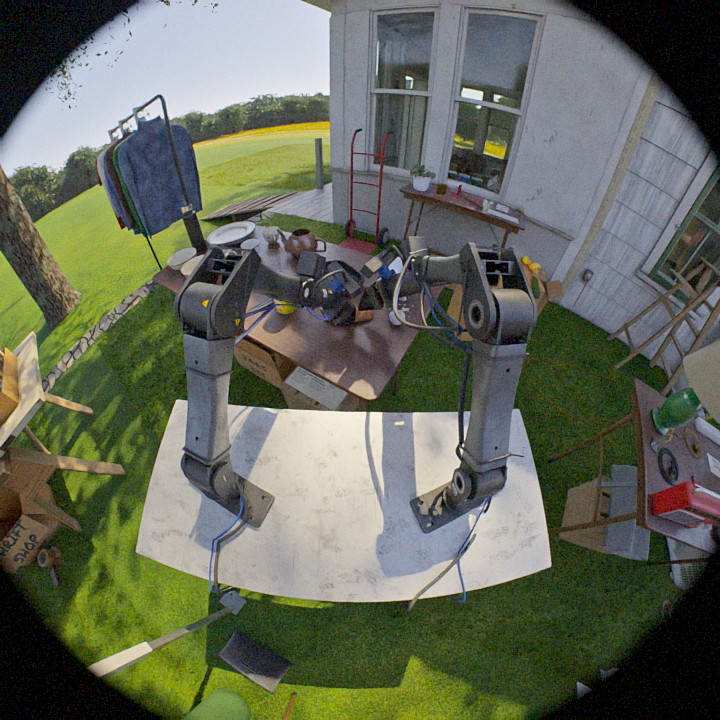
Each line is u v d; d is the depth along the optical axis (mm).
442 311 387
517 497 431
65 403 1042
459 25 845
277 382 1421
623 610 500
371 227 2723
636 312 1565
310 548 384
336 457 499
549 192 1490
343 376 665
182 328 294
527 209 1704
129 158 813
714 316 741
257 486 444
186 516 395
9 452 430
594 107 805
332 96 1759
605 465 1094
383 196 2377
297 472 476
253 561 358
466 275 305
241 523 388
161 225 1210
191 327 306
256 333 756
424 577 348
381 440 524
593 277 1711
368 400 627
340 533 404
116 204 1141
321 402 1114
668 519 313
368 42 1204
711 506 213
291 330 765
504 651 554
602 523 556
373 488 460
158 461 460
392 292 628
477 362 325
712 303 906
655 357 1522
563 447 1202
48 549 600
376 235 2473
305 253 577
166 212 1225
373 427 543
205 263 316
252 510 413
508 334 287
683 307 1132
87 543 716
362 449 511
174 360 1575
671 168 702
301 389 1152
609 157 986
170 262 986
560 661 441
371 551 383
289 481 464
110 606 551
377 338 750
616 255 1441
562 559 803
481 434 325
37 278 2063
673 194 793
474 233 2159
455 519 415
